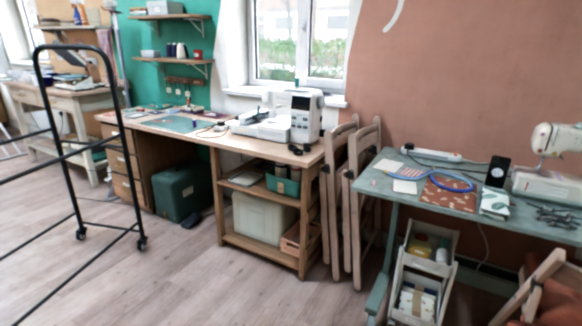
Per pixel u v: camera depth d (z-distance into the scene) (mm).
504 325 1349
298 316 1542
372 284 1750
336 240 1671
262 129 1738
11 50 4008
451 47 1518
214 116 2250
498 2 1373
